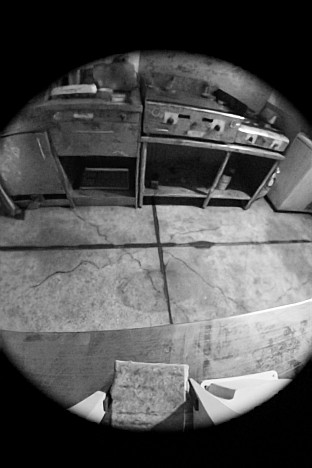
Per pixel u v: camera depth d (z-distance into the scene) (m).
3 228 1.332
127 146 1.151
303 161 1.506
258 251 1.571
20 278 1.118
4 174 1.137
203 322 0.261
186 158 1.916
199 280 1.313
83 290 1.147
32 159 1.098
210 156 1.923
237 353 0.238
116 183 1.643
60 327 0.987
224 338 0.250
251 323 0.268
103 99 0.952
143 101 1.030
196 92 1.339
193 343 0.241
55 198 1.468
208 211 1.802
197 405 0.086
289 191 1.723
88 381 0.195
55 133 0.996
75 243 1.354
